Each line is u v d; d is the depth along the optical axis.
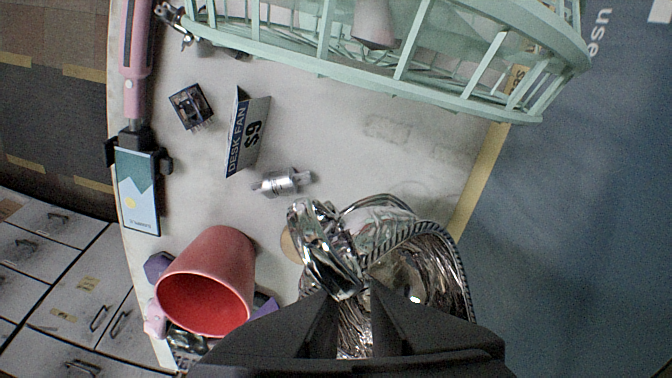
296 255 0.347
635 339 0.123
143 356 0.700
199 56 0.255
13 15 0.729
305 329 0.065
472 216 0.325
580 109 0.205
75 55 0.876
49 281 0.723
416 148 0.329
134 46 0.214
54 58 0.855
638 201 0.146
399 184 0.344
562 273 0.189
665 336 0.108
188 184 0.305
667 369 0.110
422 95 0.060
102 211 1.169
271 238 0.350
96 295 0.788
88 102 0.960
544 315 0.193
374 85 0.058
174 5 0.231
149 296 0.366
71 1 0.789
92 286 0.807
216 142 0.292
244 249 0.317
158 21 0.233
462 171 0.349
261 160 0.308
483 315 0.261
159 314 0.320
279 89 0.281
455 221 0.360
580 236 0.182
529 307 0.209
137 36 0.212
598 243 0.167
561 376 0.160
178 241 0.334
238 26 0.123
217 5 0.239
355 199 0.344
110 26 0.224
